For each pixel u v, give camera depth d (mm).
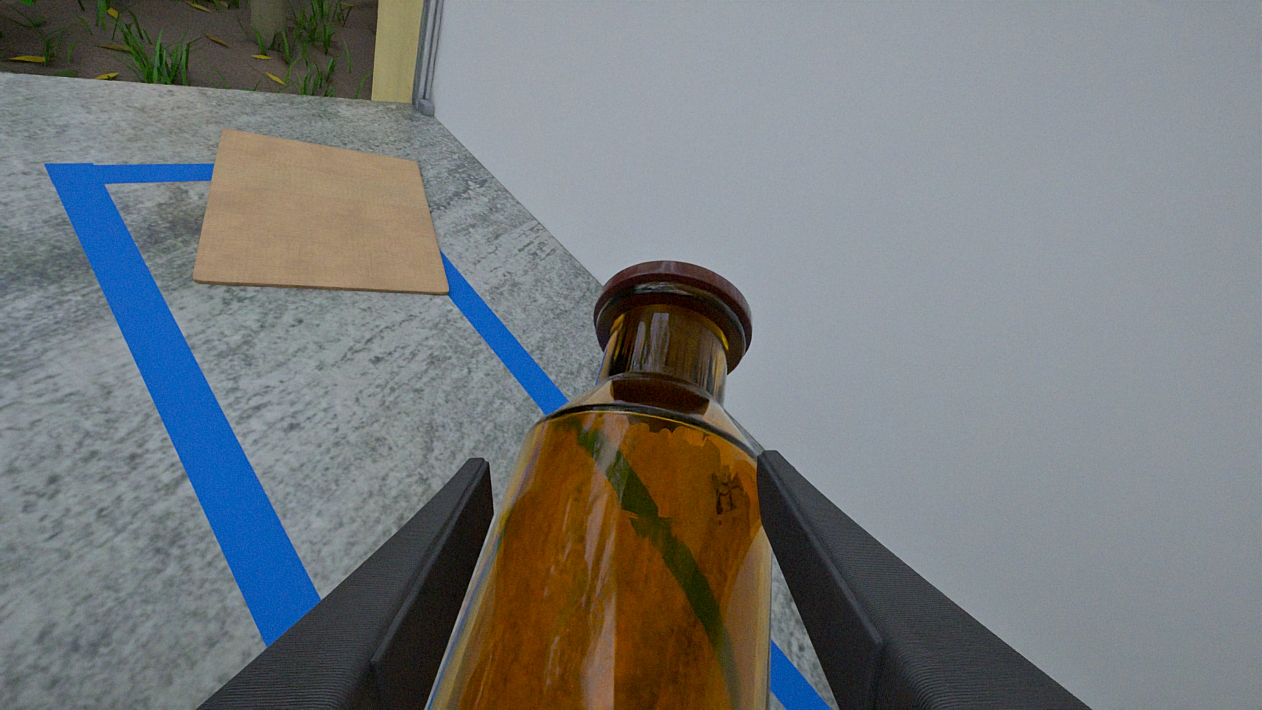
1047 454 408
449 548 90
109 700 261
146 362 388
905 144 418
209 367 404
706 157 541
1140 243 343
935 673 59
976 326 418
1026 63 358
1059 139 357
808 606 89
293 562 333
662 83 553
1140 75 324
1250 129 301
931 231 422
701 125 535
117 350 386
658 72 553
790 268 511
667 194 586
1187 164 321
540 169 716
